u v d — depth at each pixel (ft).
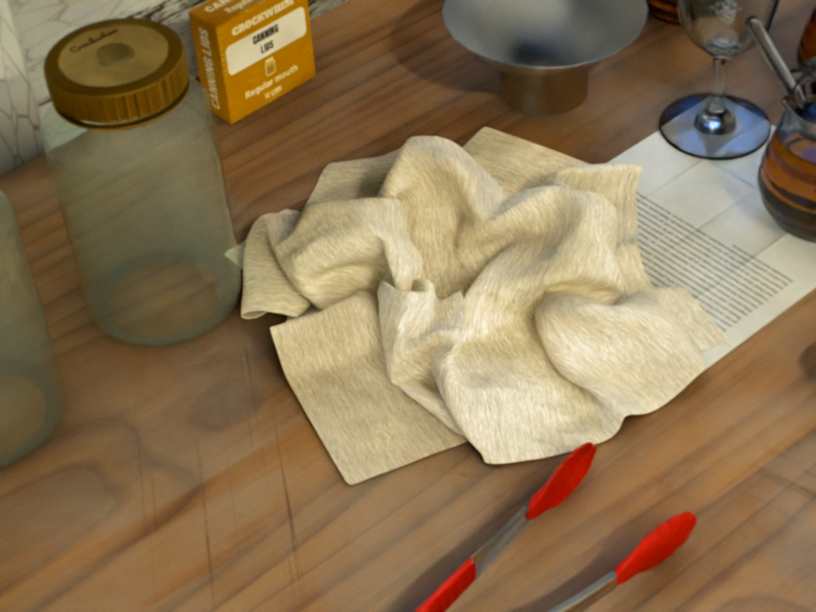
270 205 3.266
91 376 2.922
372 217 2.972
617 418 2.733
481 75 3.572
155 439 2.798
